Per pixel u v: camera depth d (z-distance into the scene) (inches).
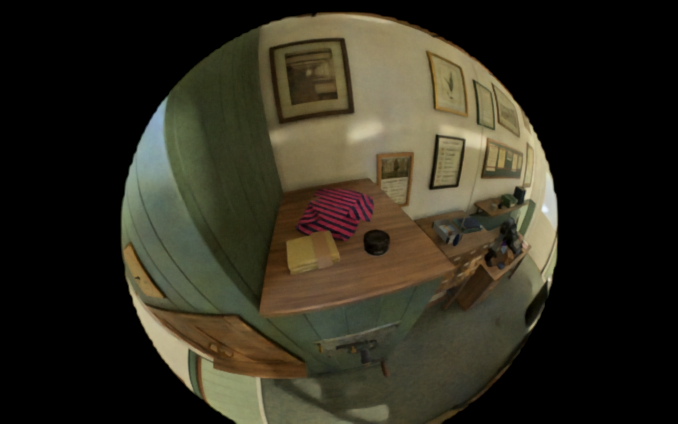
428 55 20.08
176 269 8.99
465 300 60.31
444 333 55.24
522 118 25.94
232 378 30.97
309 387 44.60
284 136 30.31
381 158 36.77
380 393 40.34
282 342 19.55
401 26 12.99
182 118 5.22
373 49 20.51
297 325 16.46
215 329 16.19
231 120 12.58
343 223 23.62
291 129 29.76
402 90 27.51
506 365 19.03
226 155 12.09
